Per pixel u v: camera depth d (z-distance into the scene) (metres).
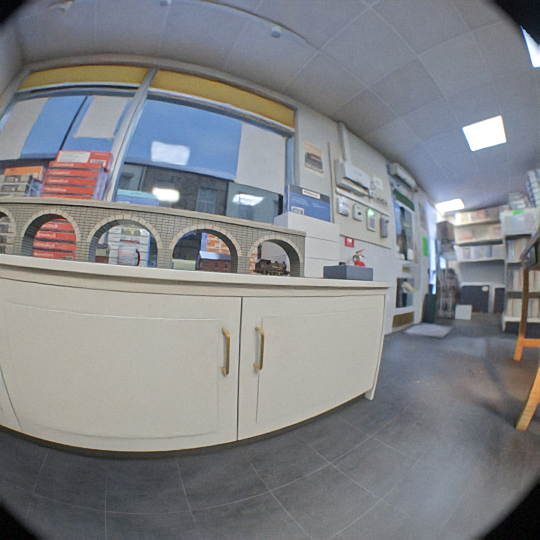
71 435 0.279
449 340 1.535
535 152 0.743
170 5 0.548
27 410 0.222
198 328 0.476
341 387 0.700
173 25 0.744
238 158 1.442
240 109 1.386
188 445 0.432
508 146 1.054
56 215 0.437
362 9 0.530
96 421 0.326
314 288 0.648
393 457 0.401
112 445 0.332
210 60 1.164
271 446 0.550
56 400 0.282
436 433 0.437
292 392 0.592
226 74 1.313
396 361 1.268
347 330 0.713
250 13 0.715
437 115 1.301
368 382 0.794
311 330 0.632
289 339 0.593
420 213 2.807
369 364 0.787
